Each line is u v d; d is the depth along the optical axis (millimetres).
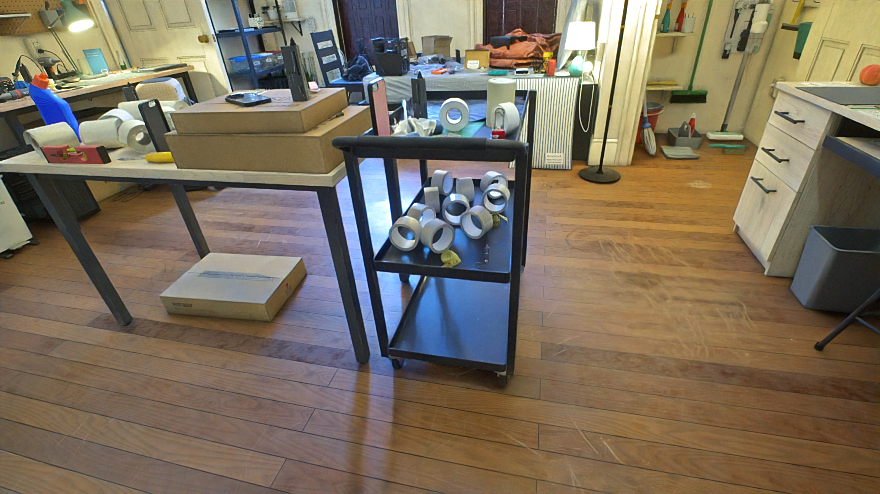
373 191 2754
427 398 1294
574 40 2858
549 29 4572
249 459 1145
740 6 2914
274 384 1373
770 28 2983
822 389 1238
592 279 1784
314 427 1224
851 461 1045
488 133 1070
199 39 3055
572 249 2001
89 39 3040
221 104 1082
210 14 4064
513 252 999
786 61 2819
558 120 2796
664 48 3208
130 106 1539
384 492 1049
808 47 2313
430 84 3493
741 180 2601
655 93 3391
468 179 1437
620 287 1725
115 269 2064
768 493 992
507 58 3562
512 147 791
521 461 1101
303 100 1054
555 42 3954
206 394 1350
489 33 4733
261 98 1066
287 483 1081
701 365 1346
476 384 1331
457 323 1432
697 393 1254
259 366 1447
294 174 1024
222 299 1638
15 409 1331
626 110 2723
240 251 2155
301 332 1589
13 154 2392
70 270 2079
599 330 1513
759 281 1708
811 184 1511
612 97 2496
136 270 2045
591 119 2879
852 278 1431
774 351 1378
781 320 1503
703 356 1378
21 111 2145
